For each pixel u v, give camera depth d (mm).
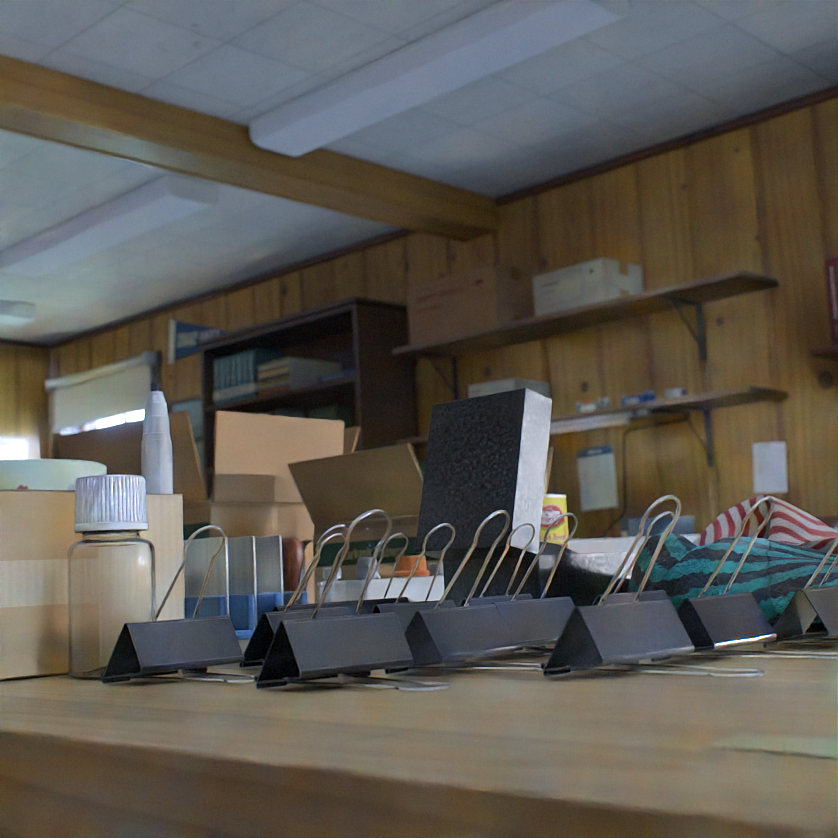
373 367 4506
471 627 480
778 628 512
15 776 348
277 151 3632
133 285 5475
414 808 236
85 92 3214
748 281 3516
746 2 2960
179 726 337
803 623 538
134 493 536
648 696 356
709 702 334
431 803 233
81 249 4592
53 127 3226
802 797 198
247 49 3091
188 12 2874
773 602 613
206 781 283
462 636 472
